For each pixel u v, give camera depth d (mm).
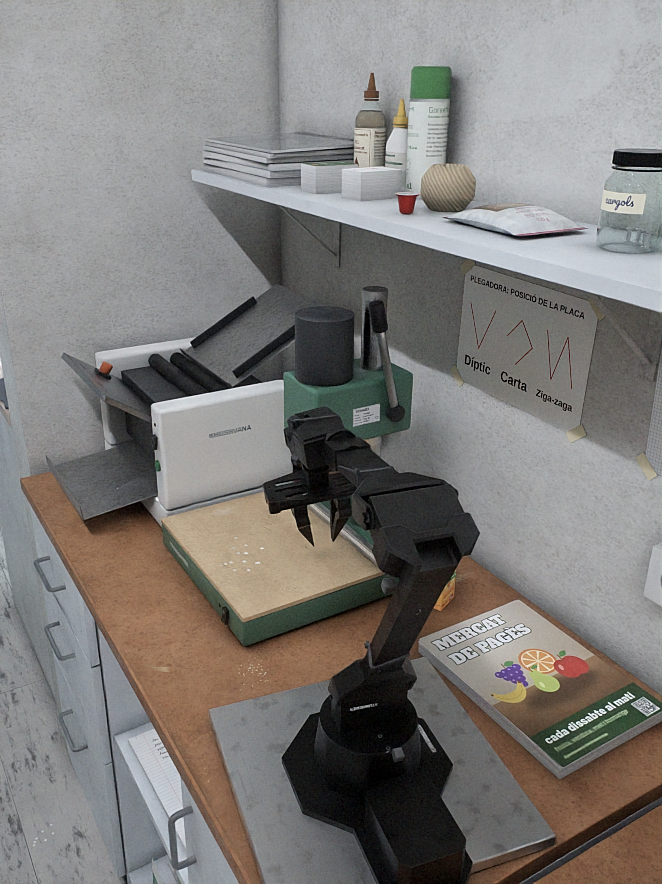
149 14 1640
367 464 906
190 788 1064
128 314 1840
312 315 1342
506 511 1452
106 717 1663
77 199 1695
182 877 1386
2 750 2291
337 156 1545
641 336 1129
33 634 2604
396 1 1427
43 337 1761
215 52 1732
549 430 1318
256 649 1295
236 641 1312
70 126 1639
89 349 1823
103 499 1622
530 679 1203
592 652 1298
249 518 1546
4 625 2798
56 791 2163
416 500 799
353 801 997
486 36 1263
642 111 1058
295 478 1151
